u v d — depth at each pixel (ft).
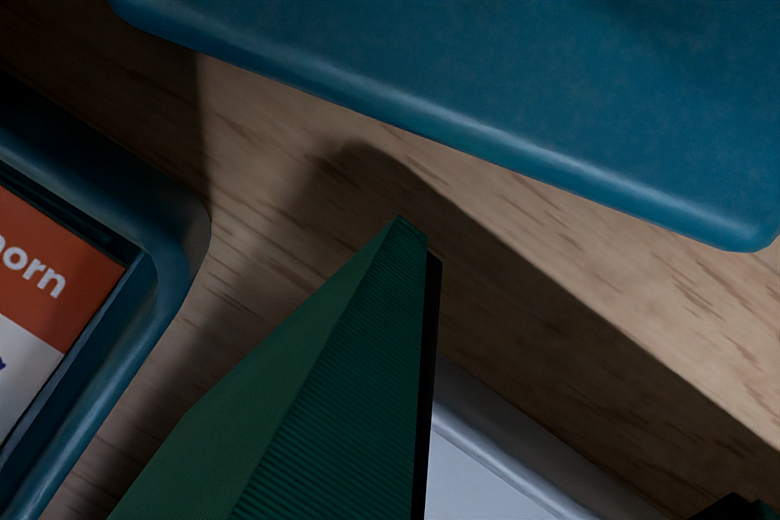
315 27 0.429
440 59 0.435
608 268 0.558
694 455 0.586
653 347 0.570
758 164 0.456
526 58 0.438
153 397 0.555
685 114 0.448
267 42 0.430
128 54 0.515
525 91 0.441
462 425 0.453
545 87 0.441
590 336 0.566
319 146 0.532
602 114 0.446
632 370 0.572
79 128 0.490
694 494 0.592
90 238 0.507
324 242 0.543
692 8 0.438
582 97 0.443
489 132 0.445
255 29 0.428
